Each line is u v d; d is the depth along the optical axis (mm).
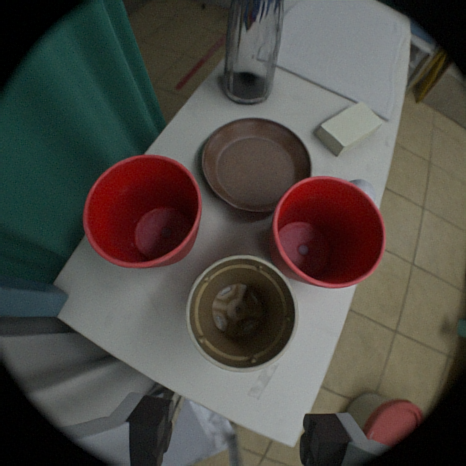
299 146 330
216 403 239
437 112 1793
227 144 340
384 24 501
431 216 1447
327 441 55
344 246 264
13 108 169
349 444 54
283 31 444
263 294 259
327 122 344
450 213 1467
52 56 161
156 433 56
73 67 195
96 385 236
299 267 285
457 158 1639
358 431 59
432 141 1670
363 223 235
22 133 191
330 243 291
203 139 347
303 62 414
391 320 1218
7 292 173
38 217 230
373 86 407
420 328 1209
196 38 1878
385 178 345
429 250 1367
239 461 700
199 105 369
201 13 2022
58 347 264
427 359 1153
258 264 213
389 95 402
